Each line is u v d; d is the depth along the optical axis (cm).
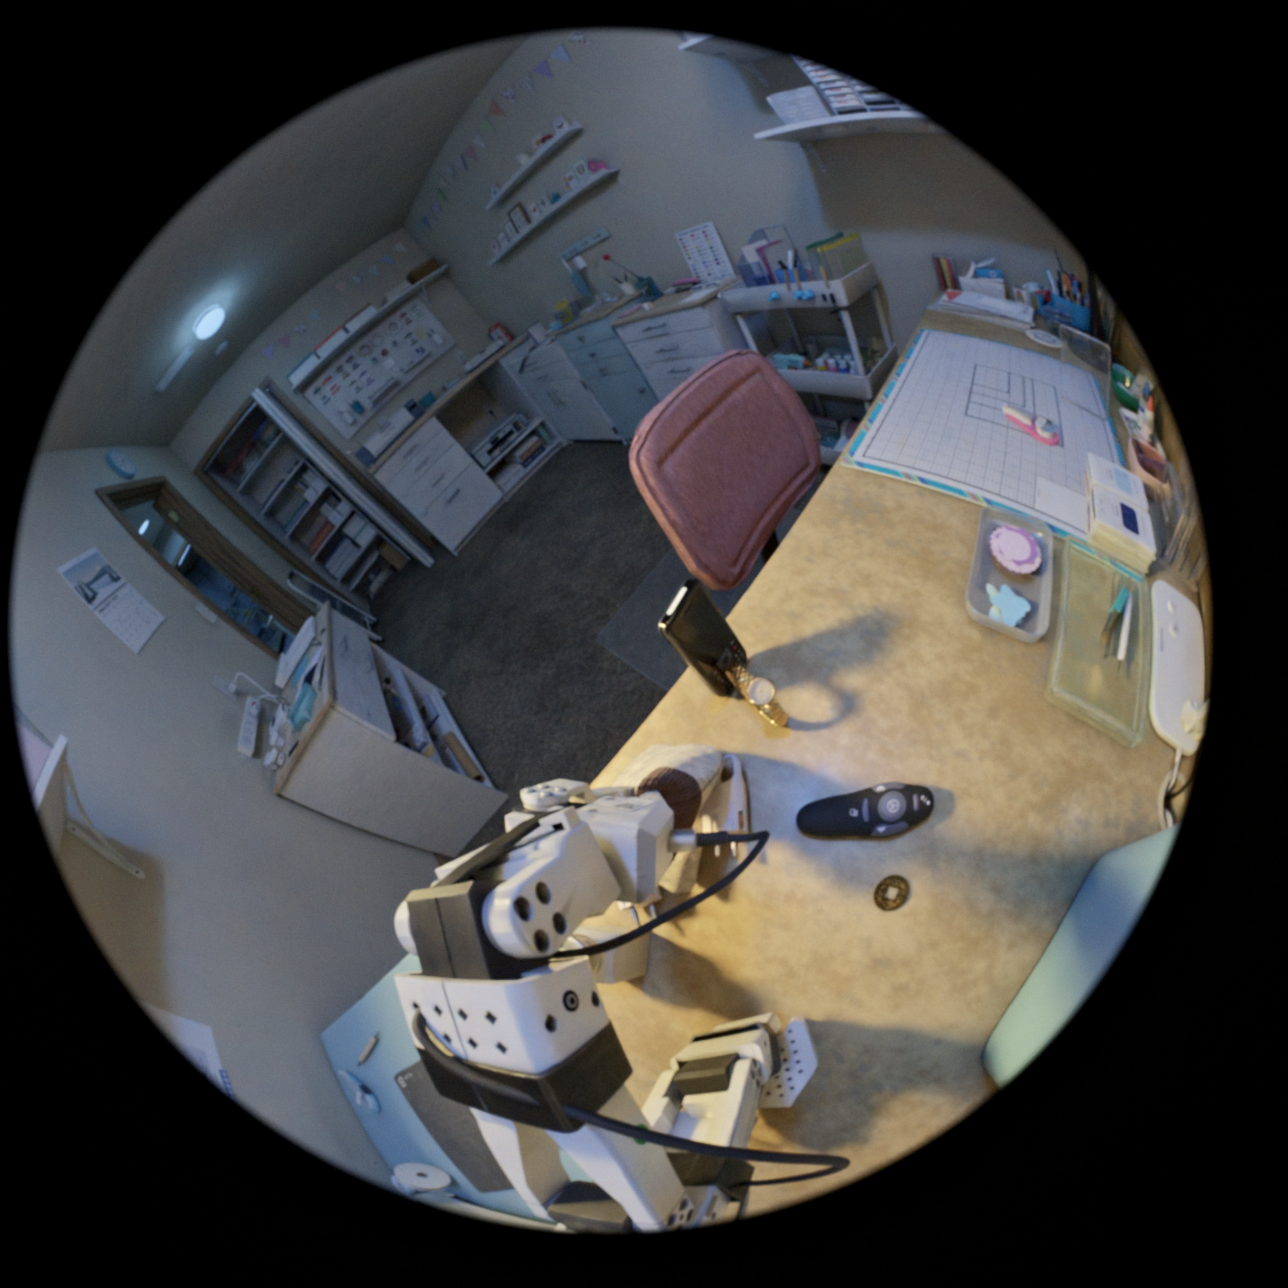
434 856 126.1
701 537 66.1
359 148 51.1
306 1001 37.1
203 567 483.4
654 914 28.9
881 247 66.6
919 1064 9.6
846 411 141.4
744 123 46.0
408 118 47.0
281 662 124.0
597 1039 6.5
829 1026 16.6
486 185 119.1
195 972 20.7
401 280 203.8
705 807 31.0
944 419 40.1
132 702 48.6
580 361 191.5
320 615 137.4
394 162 80.8
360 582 351.8
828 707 32.9
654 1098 10.1
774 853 28.4
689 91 38.3
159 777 45.9
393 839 113.6
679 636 32.0
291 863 68.6
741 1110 7.5
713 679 36.0
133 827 29.8
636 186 95.8
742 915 26.5
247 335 140.9
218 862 47.5
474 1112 5.1
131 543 73.7
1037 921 11.3
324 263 143.8
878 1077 10.8
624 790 22.8
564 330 172.1
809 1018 18.0
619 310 151.3
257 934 41.9
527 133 77.1
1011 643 24.5
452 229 165.6
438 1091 5.1
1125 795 9.8
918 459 39.8
